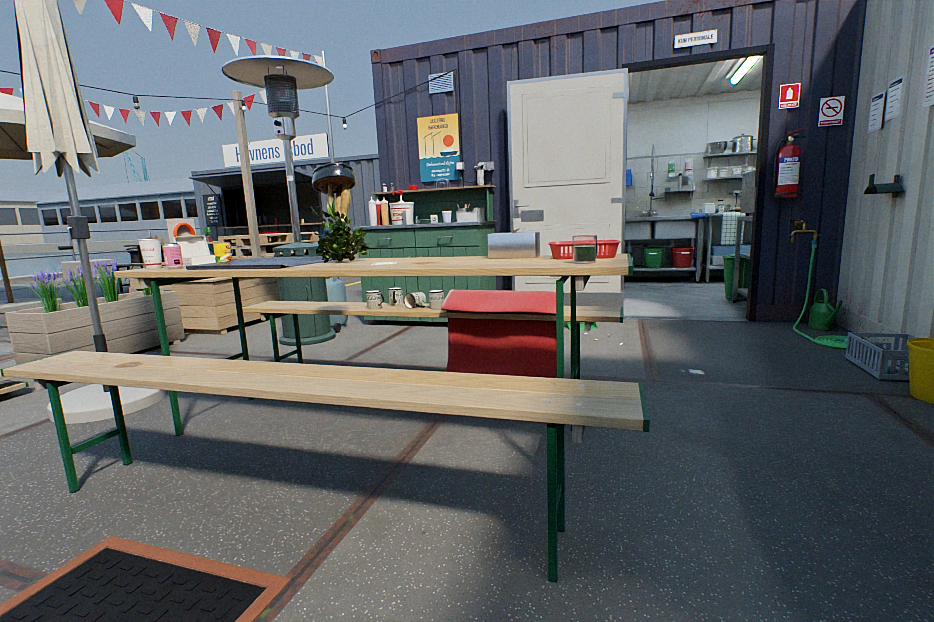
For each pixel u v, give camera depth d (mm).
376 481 1712
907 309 2821
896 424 1977
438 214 4544
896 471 1631
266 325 4601
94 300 2518
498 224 4426
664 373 2733
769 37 3536
